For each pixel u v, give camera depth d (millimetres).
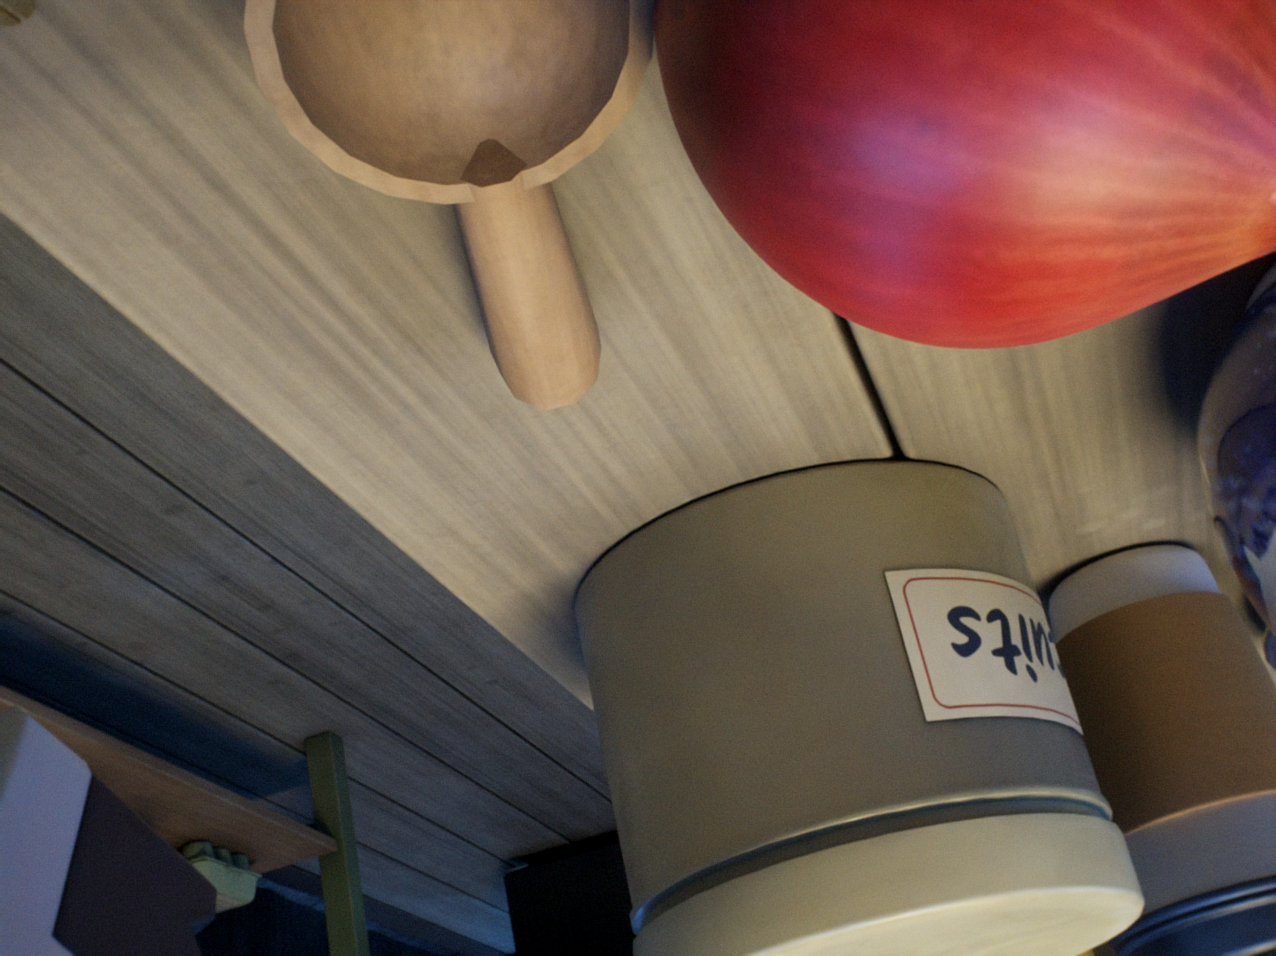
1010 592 402
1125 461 431
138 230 278
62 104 250
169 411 1864
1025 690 387
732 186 210
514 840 3506
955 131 187
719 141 208
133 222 276
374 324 314
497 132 249
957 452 408
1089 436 414
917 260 198
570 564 421
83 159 261
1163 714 453
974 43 184
